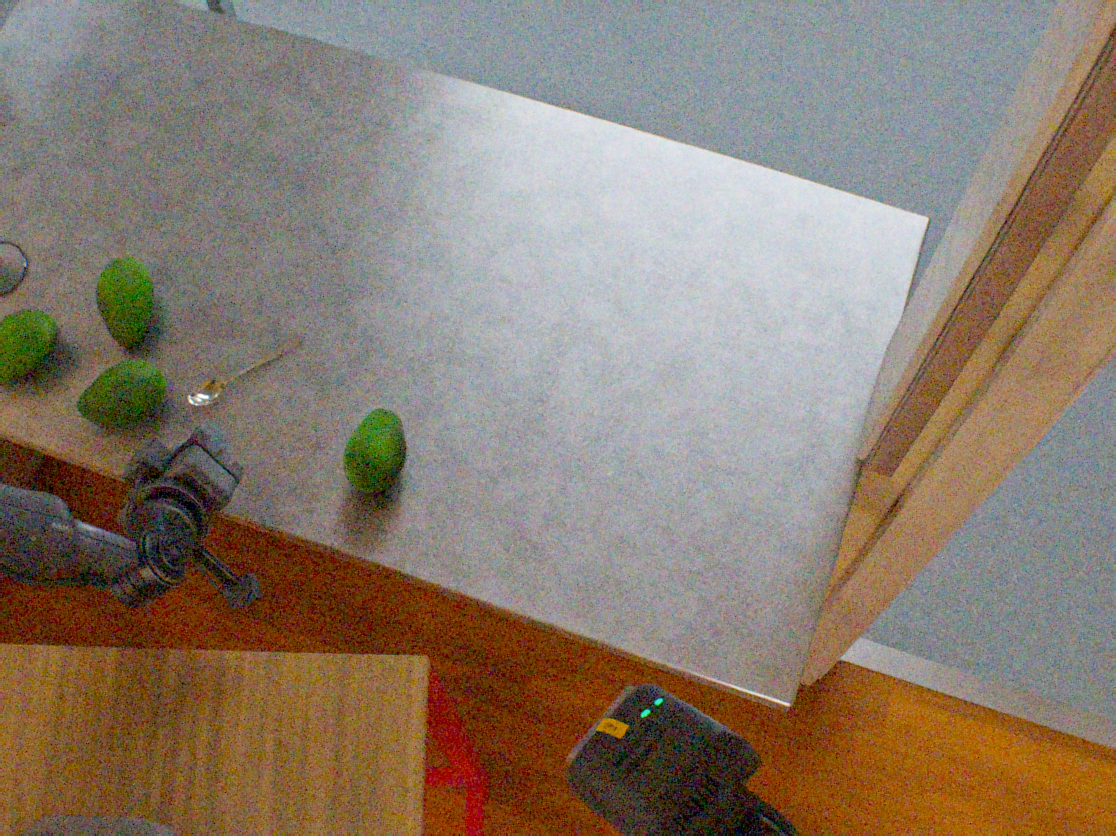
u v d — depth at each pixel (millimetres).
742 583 1244
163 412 1312
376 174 1405
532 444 1295
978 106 2509
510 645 2154
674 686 2127
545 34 2576
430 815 2060
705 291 1351
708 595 1240
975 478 1189
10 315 1293
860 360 1322
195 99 1443
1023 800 2054
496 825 2054
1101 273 829
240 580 1150
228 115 1434
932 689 2117
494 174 1403
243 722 1177
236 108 1437
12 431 1307
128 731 1175
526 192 1394
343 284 1359
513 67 2549
